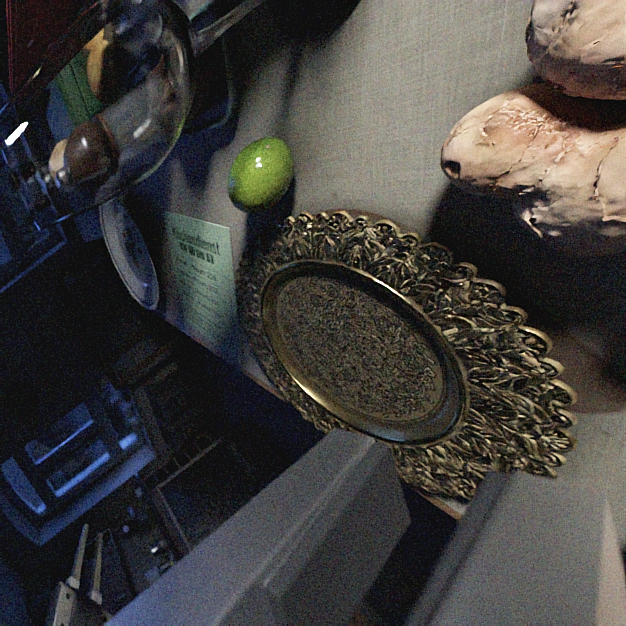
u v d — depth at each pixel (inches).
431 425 8.75
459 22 5.32
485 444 7.51
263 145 8.85
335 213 8.41
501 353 6.46
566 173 4.29
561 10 3.81
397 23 6.01
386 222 7.39
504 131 4.65
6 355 94.97
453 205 6.42
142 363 90.07
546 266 5.62
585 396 5.89
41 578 123.78
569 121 4.25
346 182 8.16
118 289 97.58
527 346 6.05
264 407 71.01
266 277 12.07
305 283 10.78
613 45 3.53
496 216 5.92
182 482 80.13
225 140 11.41
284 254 10.72
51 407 105.12
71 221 87.50
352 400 11.15
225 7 8.94
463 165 5.13
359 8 6.42
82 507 126.56
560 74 4.01
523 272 5.92
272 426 71.47
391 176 7.19
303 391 13.03
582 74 3.83
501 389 6.74
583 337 5.59
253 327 14.37
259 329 14.03
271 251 11.21
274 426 70.61
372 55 6.56
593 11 3.58
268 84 8.95
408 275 7.43
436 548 43.45
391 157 7.03
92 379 105.65
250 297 13.58
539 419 6.38
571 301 5.53
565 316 5.68
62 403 105.70
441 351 7.73
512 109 4.58
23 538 120.67
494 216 5.95
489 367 6.76
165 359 110.57
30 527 127.43
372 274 8.22
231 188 9.78
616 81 3.66
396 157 6.95
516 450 6.99
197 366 99.64
